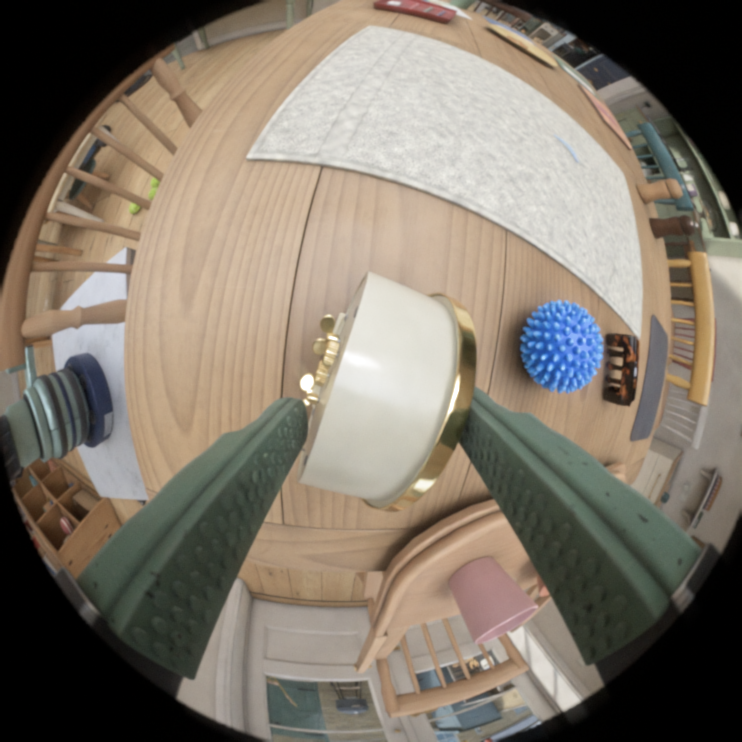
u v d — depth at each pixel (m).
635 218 0.212
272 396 0.159
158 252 0.122
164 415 0.144
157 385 0.139
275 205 0.137
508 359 0.188
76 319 0.119
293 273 0.149
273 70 0.093
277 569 1.027
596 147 0.171
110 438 0.262
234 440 0.054
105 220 0.517
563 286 0.190
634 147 0.234
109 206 0.500
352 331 0.067
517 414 0.059
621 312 0.213
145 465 0.144
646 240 0.226
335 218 0.147
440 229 0.161
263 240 0.140
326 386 0.102
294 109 0.115
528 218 0.168
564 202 0.173
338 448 0.068
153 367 0.136
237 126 0.111
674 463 0.596
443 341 0.077
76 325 0.122
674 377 0.331
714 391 0.466
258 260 0.142
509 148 0.153
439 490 0.197
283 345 0.155
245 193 0.130
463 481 0.201
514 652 0.228
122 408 0.265
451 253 0.165
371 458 0.070
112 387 0.254
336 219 0.147
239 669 0.377
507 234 0.171
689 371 0.755
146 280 0.123
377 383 0.067
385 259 0.158
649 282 0.236
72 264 0.094
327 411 0.065
